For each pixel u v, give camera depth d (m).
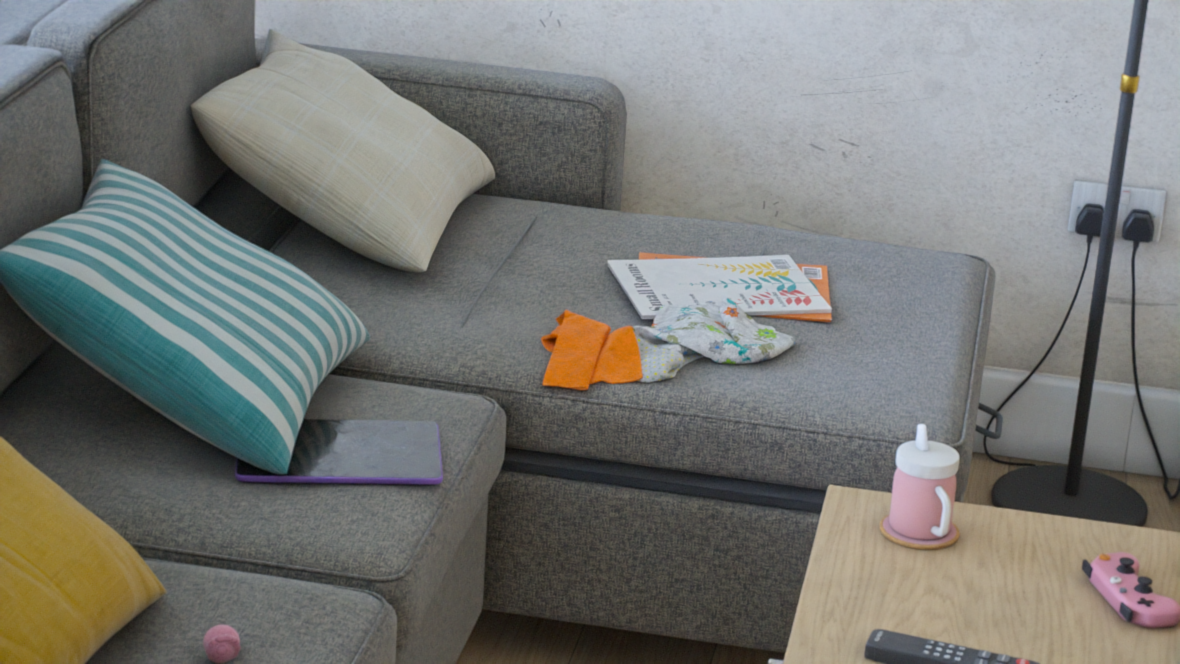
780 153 4.311
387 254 3.791
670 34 4.271
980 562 3.105
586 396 3.507
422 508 3.156
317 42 4.390
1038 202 4.260
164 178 3.713
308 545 3.047
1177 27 4.114
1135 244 4.226
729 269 3.892
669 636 3.779
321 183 3.786
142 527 3.059
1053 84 4.184
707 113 4.309
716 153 4.331
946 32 4.186
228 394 3.150
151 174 3.667
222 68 3.954
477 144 4.204
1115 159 4.020
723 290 3.813
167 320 3.165
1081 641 2.941
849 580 3.043
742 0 4.228
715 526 3.519
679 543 3.538
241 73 4.039
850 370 3.614
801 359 3.643
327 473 3.181
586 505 3.544
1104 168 4.219
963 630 2.948
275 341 3.254
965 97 4.219
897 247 4.076
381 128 3.944
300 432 3.284
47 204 3.315
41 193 3.296
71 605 2.657
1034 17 4.150
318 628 2.869
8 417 3.294
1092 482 4.297
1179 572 3.112
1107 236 4.066
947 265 4.013
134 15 3.620
